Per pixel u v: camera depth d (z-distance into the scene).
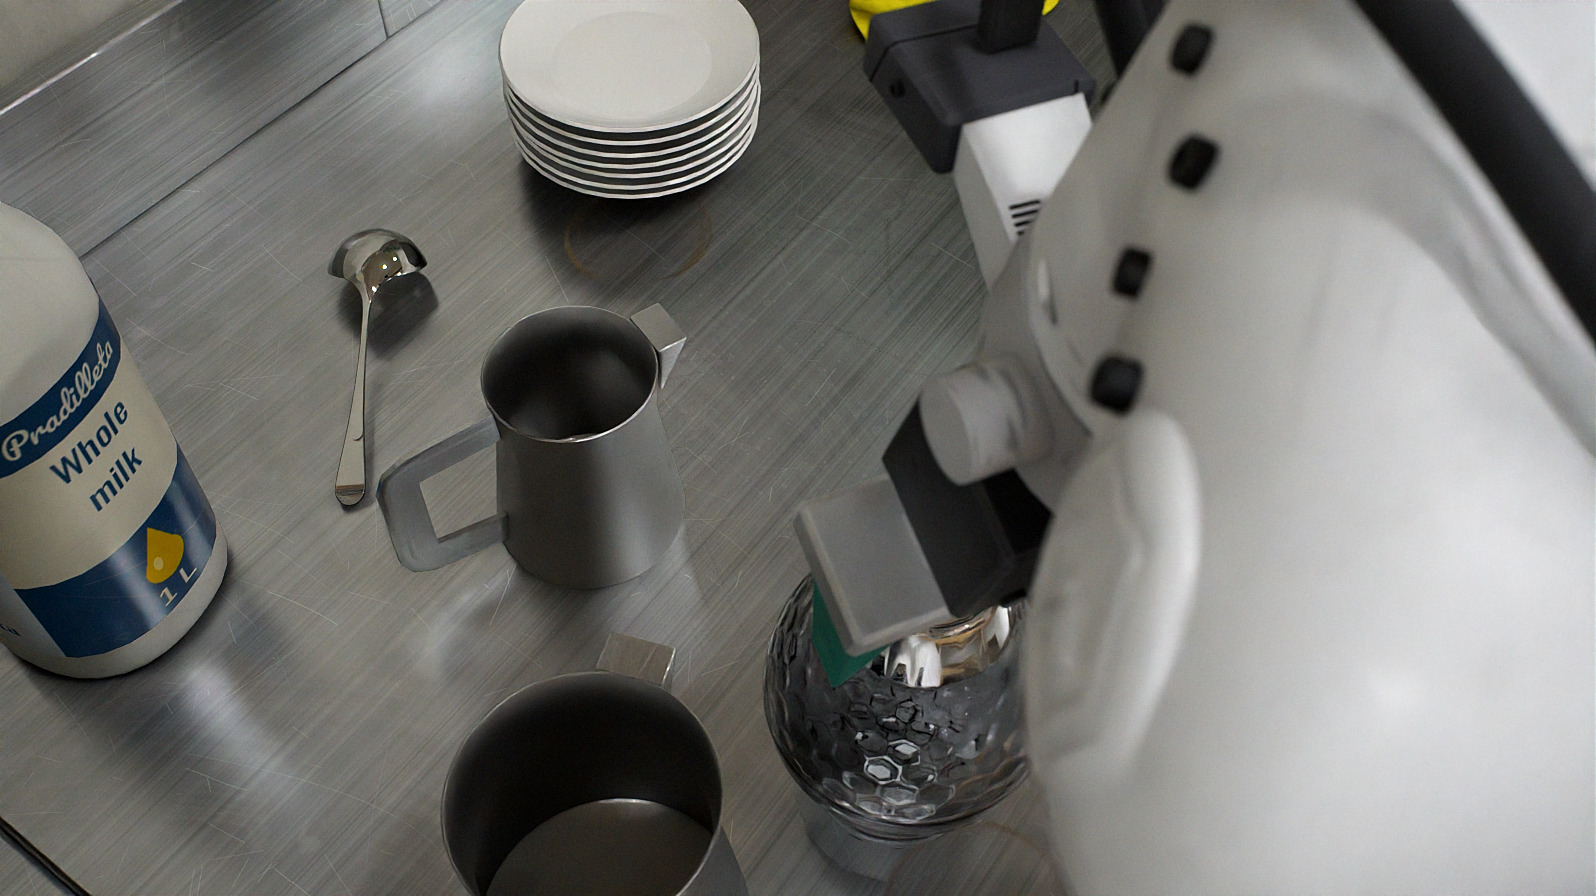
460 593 0.594
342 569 0.599
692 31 0.734
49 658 0.550
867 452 0.642
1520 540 0.119
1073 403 0.235
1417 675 0.117
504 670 0.574
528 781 0.487
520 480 0.559
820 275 0.703
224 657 0.574
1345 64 0.148
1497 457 0.122
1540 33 0.145
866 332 0.683
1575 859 0.120
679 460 0.636
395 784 0.545
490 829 0.481
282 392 0.652
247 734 0.555
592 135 0.685
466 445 0.538
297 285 0.690
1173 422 0.143
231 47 0.711
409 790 0.544
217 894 0.519
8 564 0.494
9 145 0.635
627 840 0.531
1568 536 0.120
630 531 0.579
